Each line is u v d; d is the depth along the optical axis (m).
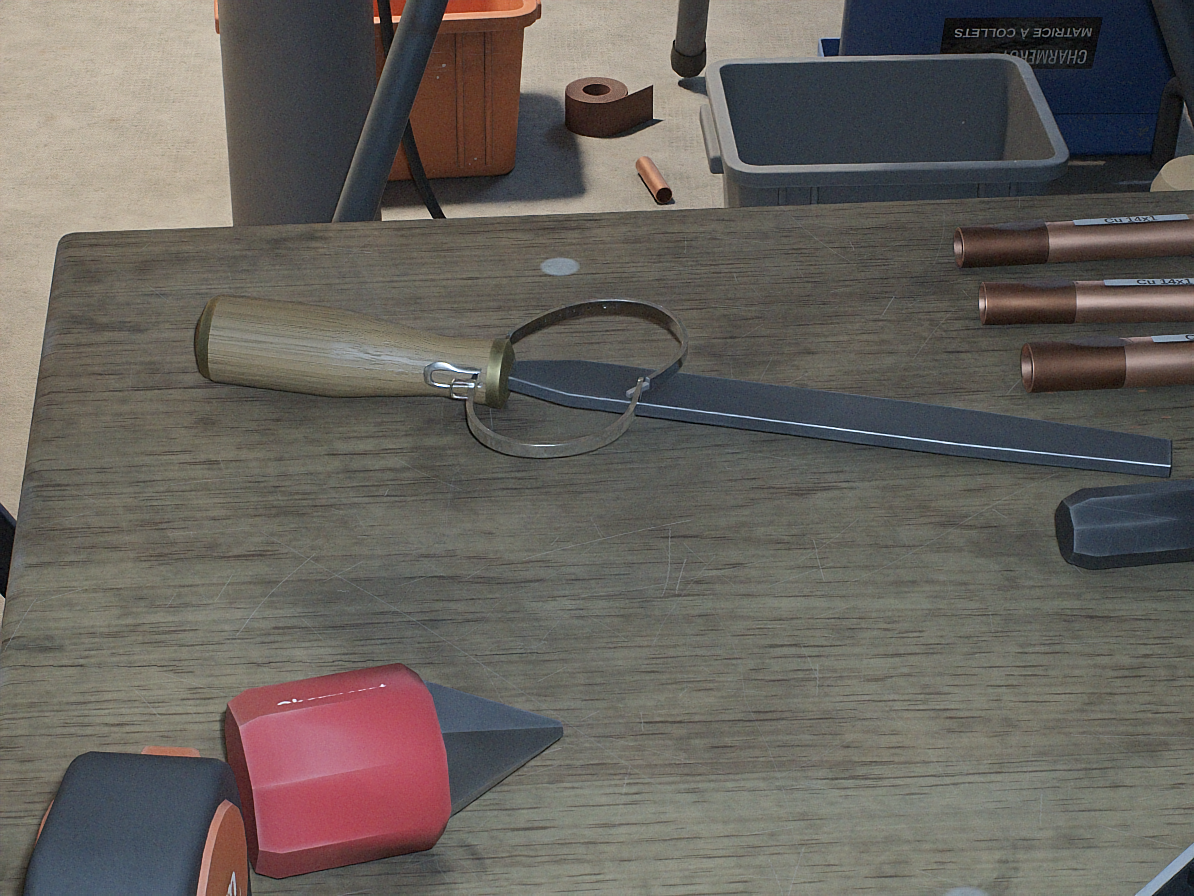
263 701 0.707
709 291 0.980
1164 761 0.760
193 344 0.948
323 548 0.845
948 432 0.886
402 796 0.701
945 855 0.727
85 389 0.923
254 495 0.869
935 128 2.698
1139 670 0.795
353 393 0.909
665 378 0.900
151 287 0.981
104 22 3.186
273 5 2.547
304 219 2.655
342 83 2.602
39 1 3.236
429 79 2.790
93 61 3.097
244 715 0.702
